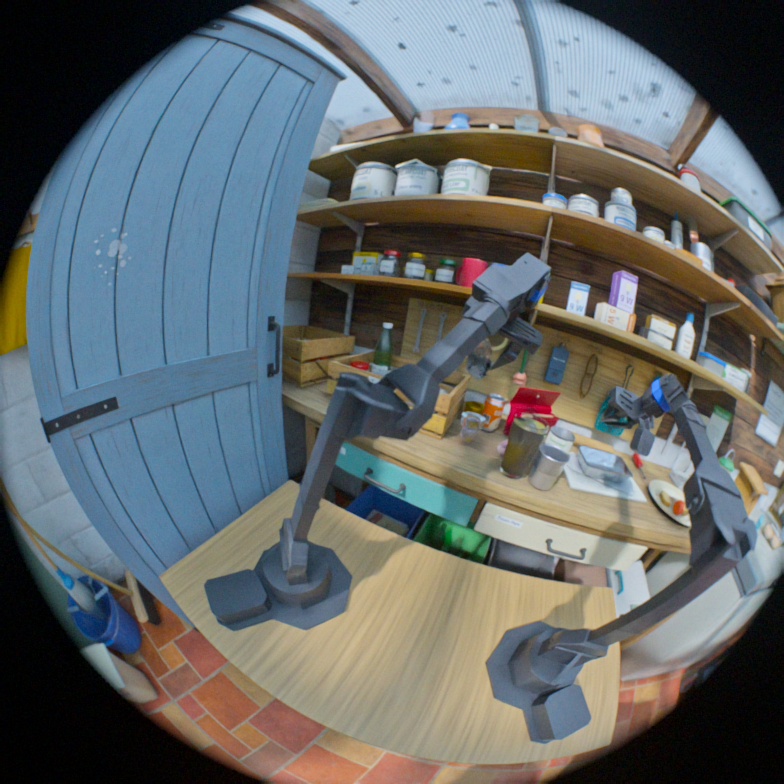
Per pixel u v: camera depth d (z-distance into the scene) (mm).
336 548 484
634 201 490
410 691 201
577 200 517
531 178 659
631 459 683
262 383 616
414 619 348
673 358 433
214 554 363
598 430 794
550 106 437
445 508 617
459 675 232
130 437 300
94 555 284
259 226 449
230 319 479
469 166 578
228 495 580
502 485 516
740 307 259
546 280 308
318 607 333
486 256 839
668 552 580
